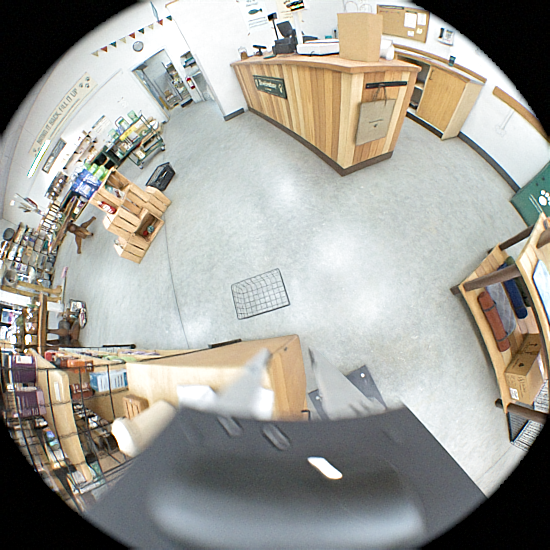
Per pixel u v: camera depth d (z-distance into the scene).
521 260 0.300
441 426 0.597
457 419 0.568
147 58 1.651
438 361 0.757
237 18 0.735
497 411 0.429
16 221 2.033
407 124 1.362
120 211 1.227
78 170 3.009
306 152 1.521
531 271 0.266
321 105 0.905
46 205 2.841
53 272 3.501
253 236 1.352
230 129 2.112
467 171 1.003
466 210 0.934
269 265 1.244
